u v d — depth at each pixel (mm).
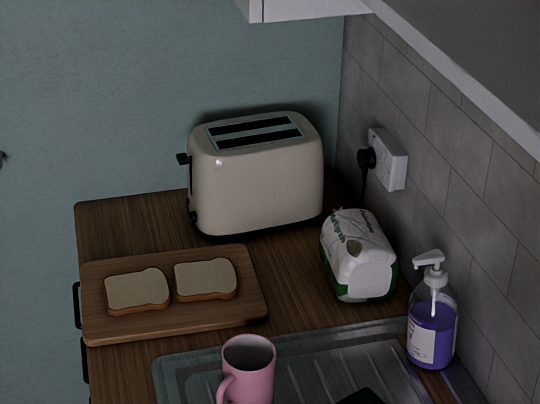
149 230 1600
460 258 1231
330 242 1417
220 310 1366
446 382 1237
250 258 1492
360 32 1533
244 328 1349
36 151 1612
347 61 1626
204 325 1335
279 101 1679
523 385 1089
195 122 1660
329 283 1450
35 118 1575
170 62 1578
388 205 1501
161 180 1714
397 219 1465
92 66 1546
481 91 502
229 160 1477
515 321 1089
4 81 1522
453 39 568
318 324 1356
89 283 1433
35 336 1854
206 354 1293
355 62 1581
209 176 1489
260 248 1544
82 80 1557
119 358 1291
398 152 1389
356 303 1401
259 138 1549
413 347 1253
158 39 1548
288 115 1610
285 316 1374
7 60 1503
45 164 1632
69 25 1495
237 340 1200
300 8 1038
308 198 1571
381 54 1443
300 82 1667
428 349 1233
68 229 1724
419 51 584
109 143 1640
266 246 1549
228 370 1150
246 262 1480
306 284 1448
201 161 1490
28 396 1944
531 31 579
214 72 1611
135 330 1325
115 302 1367
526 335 1065
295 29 1602
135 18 1516
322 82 1679
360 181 1638
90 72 1552
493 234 1119
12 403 1944
